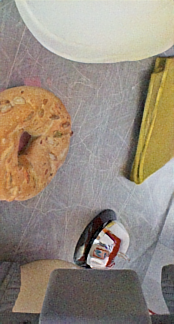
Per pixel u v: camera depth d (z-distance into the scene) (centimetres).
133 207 52.3
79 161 34.7
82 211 39.8
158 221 66.7
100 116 34.2
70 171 34.2
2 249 30.7
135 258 65.3
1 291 17.8
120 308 9.9
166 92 41.3
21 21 21.7
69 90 28.7
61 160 27.1
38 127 24.2
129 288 11.2
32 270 28.8
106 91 33.1
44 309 9.9
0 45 21.2
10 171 23.1
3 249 30.8
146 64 37.0
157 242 73.3
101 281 11.7
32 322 12.8
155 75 37.8
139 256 67.8
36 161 25.9
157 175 54.8
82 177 36.5
